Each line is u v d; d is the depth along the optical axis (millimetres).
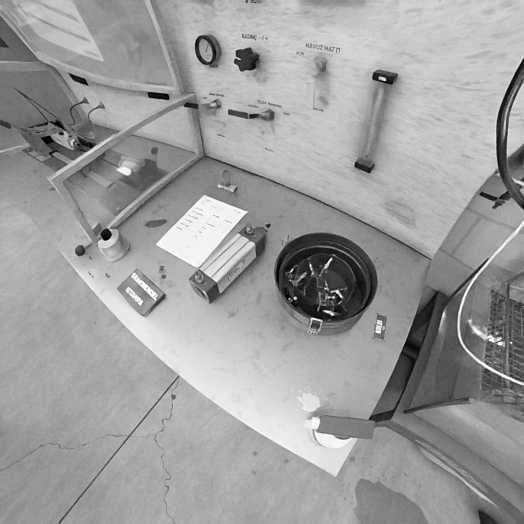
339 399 470
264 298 598
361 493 992
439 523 955
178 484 1019
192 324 564
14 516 1005
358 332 548
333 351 527
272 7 421
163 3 539
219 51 540
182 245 682
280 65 502
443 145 427
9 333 1441
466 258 742
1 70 948
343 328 525
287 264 612
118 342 1436
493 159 392
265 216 735
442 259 818
